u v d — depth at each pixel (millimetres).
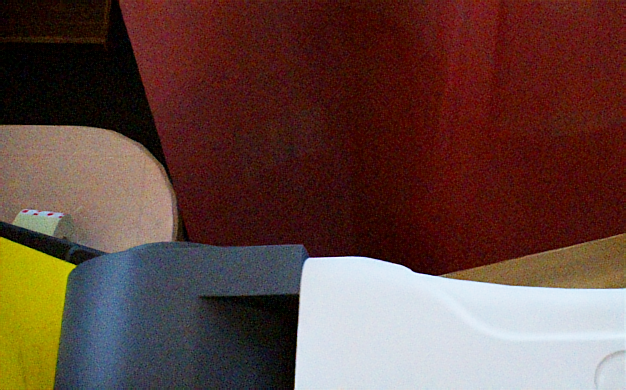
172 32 845
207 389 342
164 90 887
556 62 764
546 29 740
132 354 346
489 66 806
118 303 353
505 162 885
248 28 892
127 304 352
